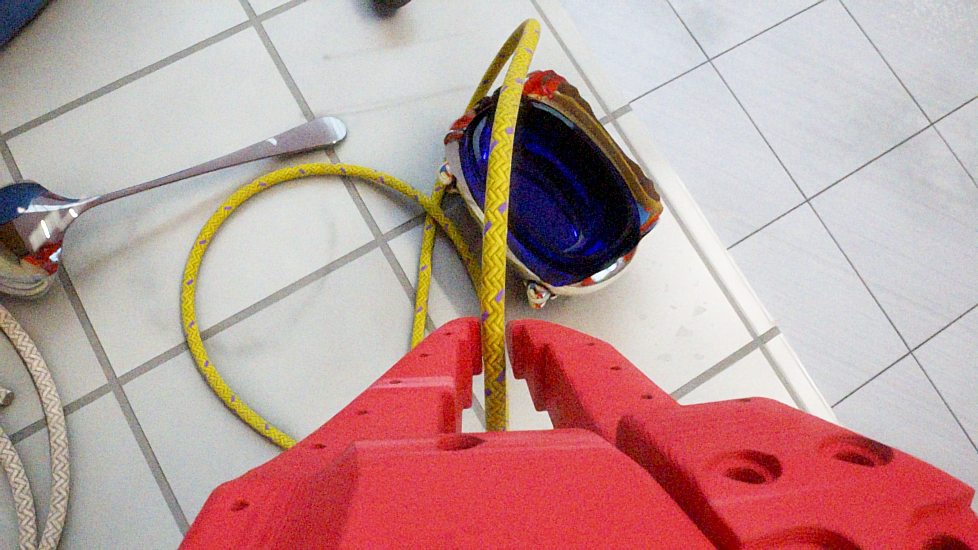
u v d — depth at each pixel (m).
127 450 0.221
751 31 1.277
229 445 0.224
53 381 0.223
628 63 1.239
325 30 0.261
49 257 0.211
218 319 0.233
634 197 0.218
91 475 0.218
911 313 1.175
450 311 0.240
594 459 0.051
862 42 1.295
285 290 0.237
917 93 1.278
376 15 0.264
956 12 1.330
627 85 1.229
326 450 0.075
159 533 0.216
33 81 0.246
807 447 0.052
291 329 0.234
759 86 1.252
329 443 0.077
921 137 1.257
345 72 0.257
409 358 0.102
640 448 0.059
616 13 1.261
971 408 1.145
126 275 0.233
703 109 1.231
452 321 0.120
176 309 0.232
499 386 0.122
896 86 1.279
